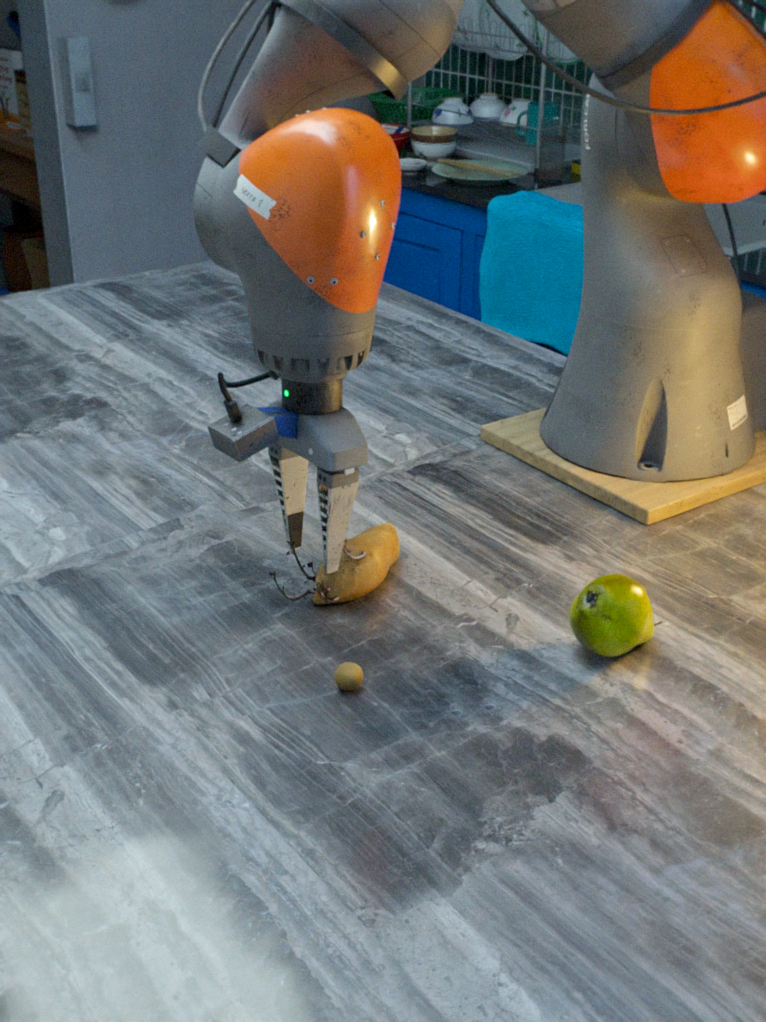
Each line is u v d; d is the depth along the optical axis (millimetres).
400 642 1077
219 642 1074
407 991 740
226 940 774
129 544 1231
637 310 1292
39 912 793
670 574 1188
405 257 3077
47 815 875
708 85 1139
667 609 1131
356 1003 731
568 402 1376
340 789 902
